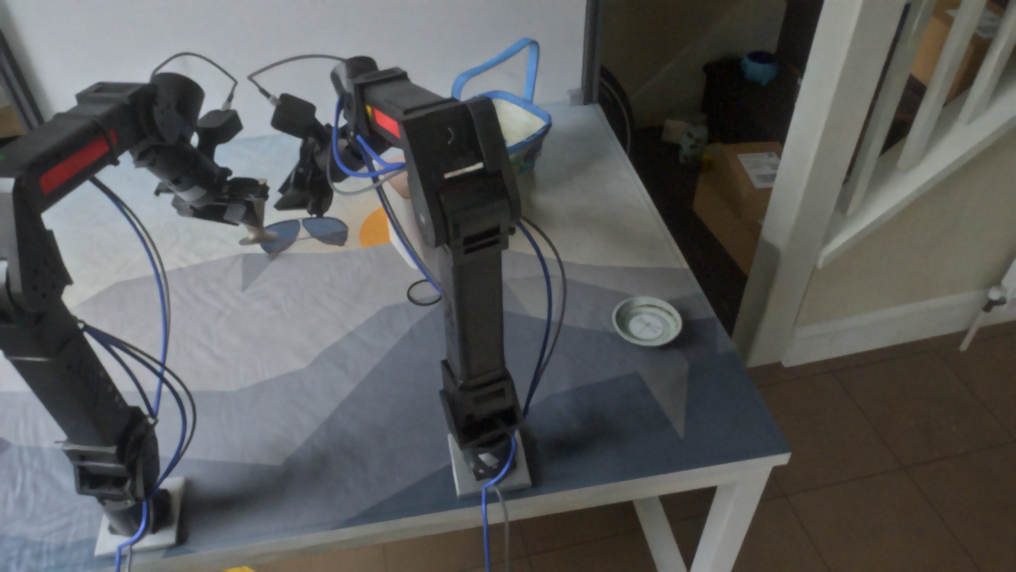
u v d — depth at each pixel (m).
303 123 0.906
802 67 2.283
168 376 1.050
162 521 0.873
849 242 1.716
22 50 1.321
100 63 1.359
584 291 1.148
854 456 1.778
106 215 1.330
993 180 1.709
